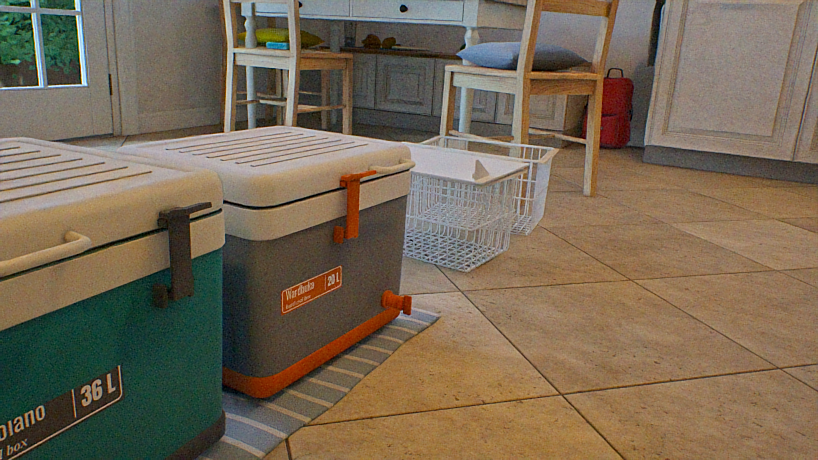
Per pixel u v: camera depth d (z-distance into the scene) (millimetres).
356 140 1255
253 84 3353
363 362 1148
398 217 1226
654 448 958
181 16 3464
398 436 952
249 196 903
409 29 4362
